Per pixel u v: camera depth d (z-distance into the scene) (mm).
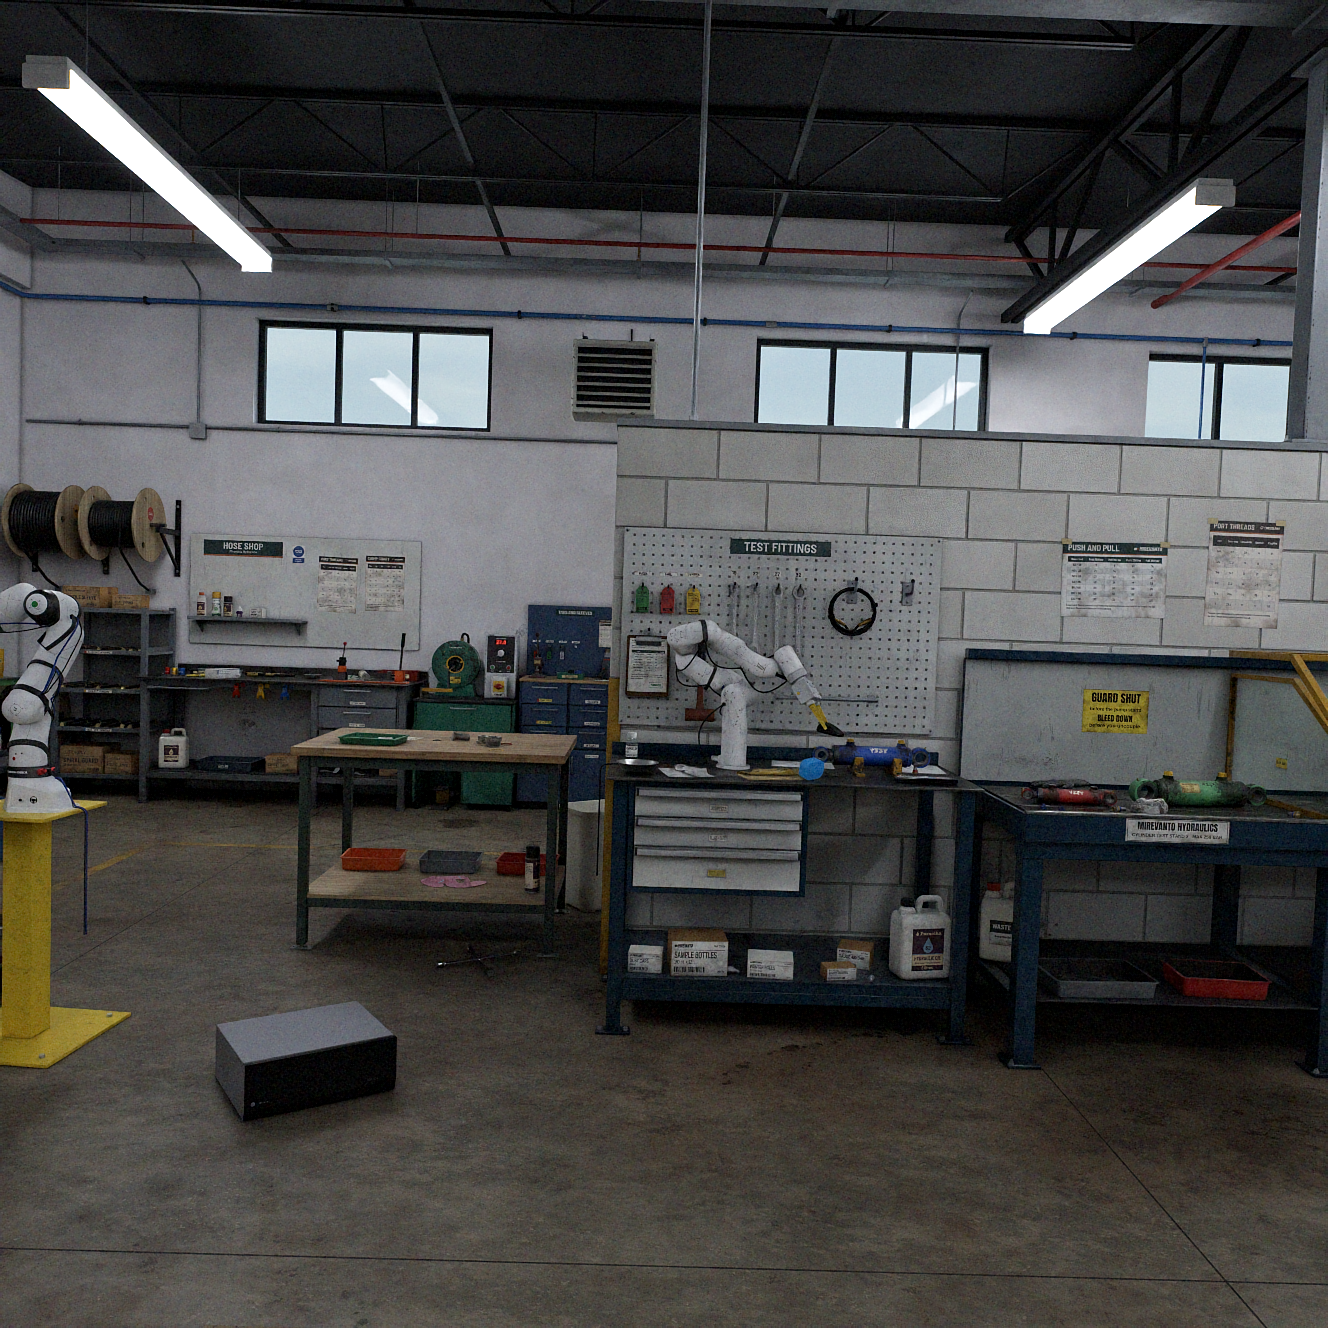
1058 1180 2937
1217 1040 3987
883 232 8394
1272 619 4443
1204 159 5368
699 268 4417
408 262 7960
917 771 4048
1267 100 4775
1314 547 4433
